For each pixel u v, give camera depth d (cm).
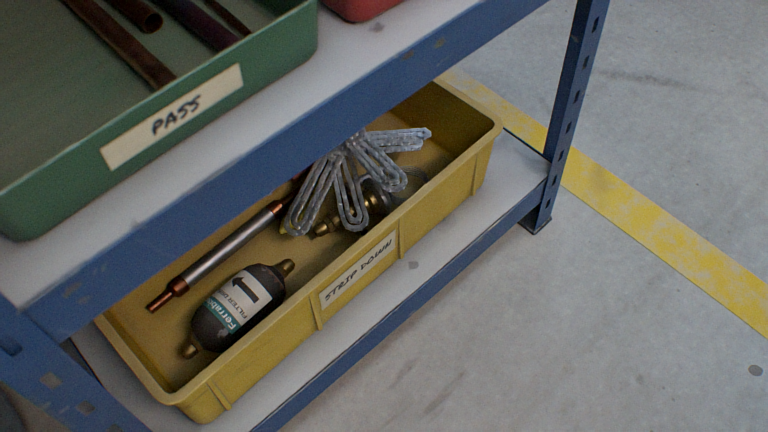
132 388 68.5
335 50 44.9
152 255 38.8
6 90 43.0
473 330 84.8
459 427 77.5
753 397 78.4
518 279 89.0
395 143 78.6
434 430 77.4
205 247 78.1
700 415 77.4
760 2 123.7
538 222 91.3
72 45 45.4
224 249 75.6
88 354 70.8
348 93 43.0
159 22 46.1
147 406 67.3
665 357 81.9
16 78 43.6
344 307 73.7
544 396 79.5
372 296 74.5
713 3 123.3
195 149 40.0
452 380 81.0
